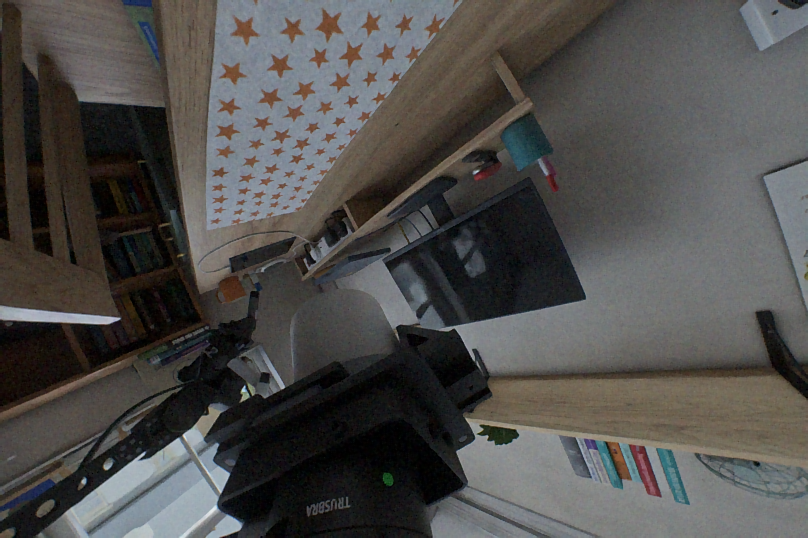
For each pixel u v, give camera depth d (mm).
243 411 102
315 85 256
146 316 782
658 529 619
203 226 418
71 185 268
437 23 245
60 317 188
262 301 1244
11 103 187
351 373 126
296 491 58
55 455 595
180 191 305
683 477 532
